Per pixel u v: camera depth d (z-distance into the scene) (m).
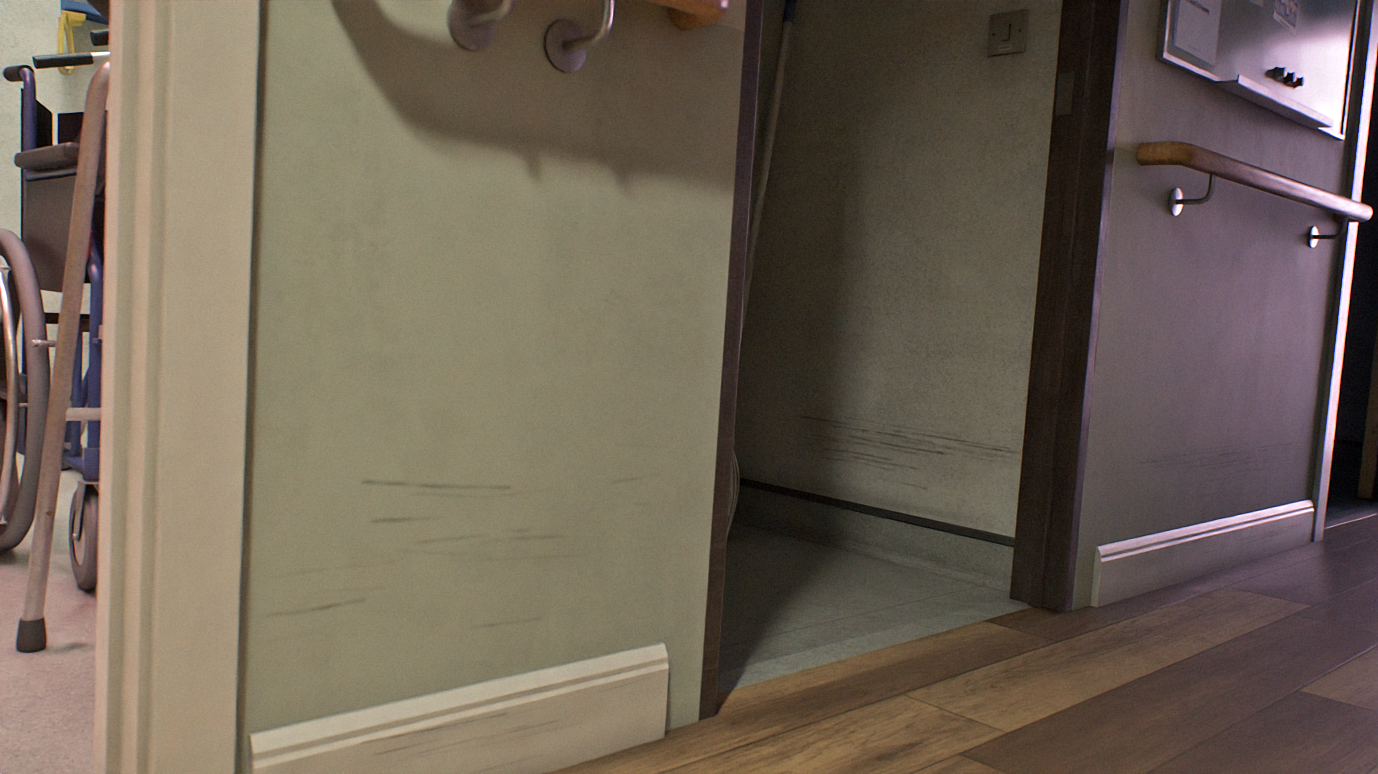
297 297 1.049
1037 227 2.269
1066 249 2.142
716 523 1.471
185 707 0.998
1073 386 2.150
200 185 0.961
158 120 0.948
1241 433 2.703
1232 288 2.574
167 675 0.984
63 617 1.750
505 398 1.222
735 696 1.590
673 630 1.437
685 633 1.453
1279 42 2.585
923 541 2.475
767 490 2.808
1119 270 2.181
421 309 1.140
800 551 2.567
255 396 1.031
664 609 1.422
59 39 3.514
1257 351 2.720
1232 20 2.395
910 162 2.491
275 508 1.055
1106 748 1.484
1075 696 1.685
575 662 1.327
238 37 0.970
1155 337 2.322
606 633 1.358
